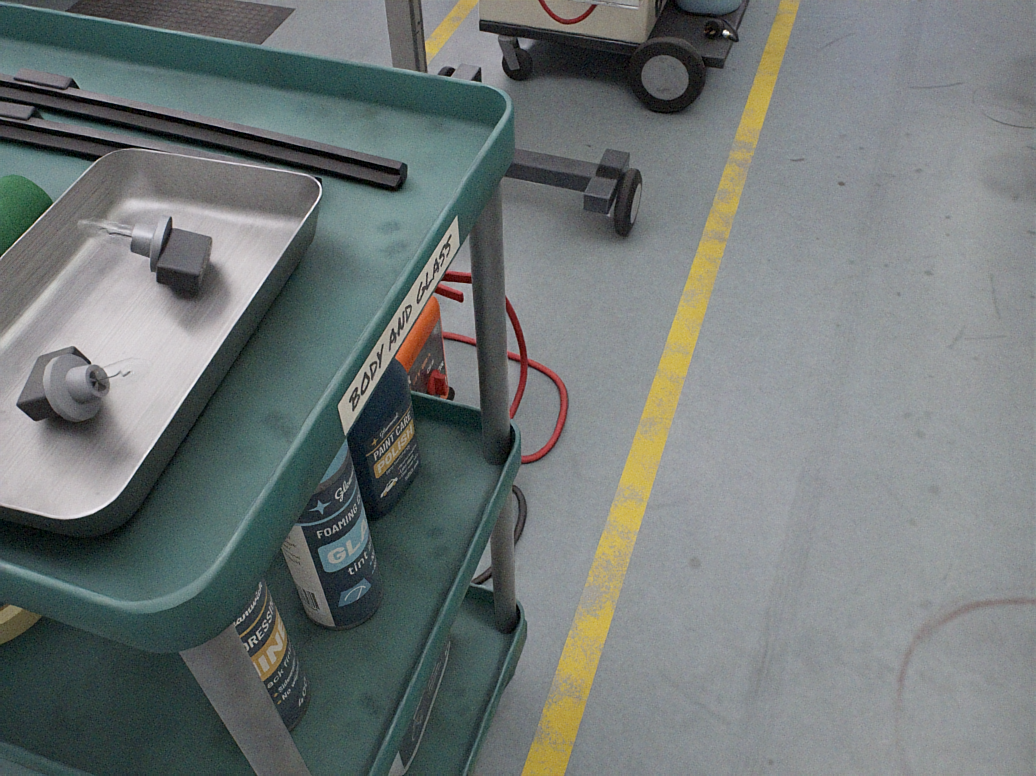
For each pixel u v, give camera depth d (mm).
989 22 2398
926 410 1523
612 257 1790
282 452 437
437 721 1022
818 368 1589
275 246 525
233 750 674
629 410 1530
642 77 2080
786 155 2011
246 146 595
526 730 1176
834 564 1332
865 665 1229
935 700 1196
